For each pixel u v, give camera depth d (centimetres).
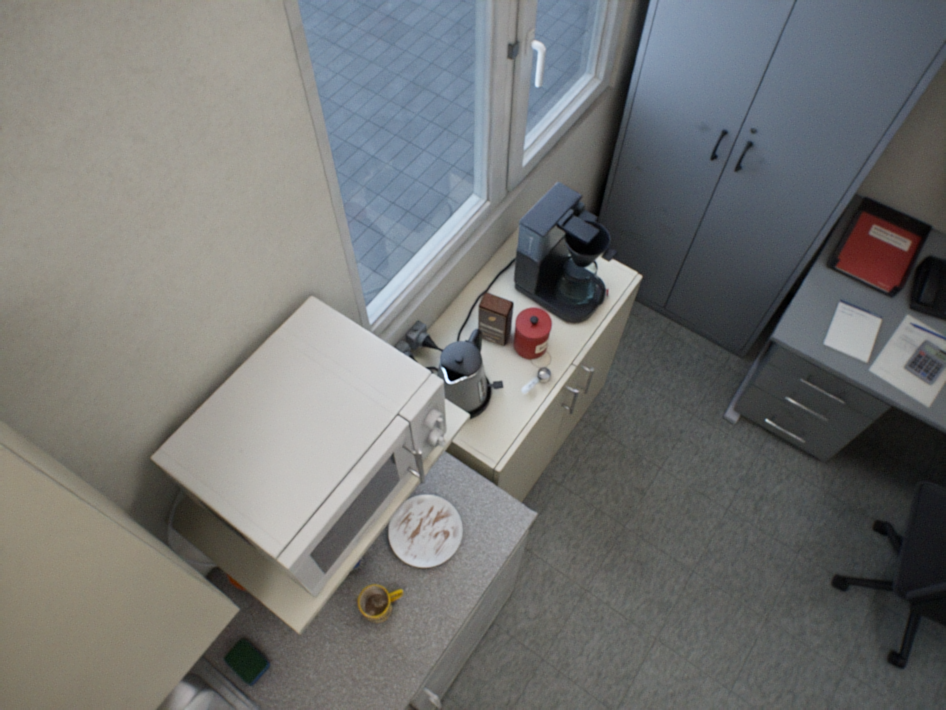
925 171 256.2
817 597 273.9
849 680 259.5
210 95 106.5
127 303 114.4
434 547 192.0
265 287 143.8
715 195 264.8
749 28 211.4
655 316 337.2
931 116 241.3
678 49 230.4
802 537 285.3
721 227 274.5
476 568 189.8
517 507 198.0
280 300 150.7
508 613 271.1
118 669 104.0
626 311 251.9
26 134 86.1
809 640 266.2
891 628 268.3
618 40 245.2
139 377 126.1
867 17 190.1
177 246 117.1
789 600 273.3
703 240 285.1
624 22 238.7
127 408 127.7
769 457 302.1
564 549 283.1
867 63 198.6
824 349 243.7
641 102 254.3
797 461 301.2
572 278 219.7
